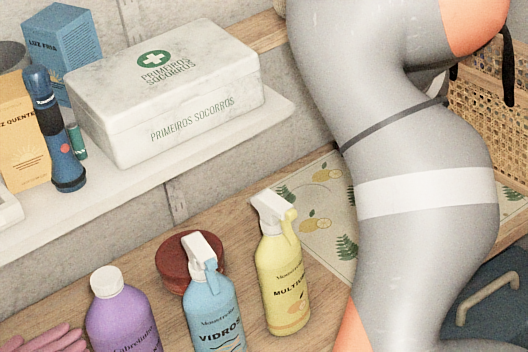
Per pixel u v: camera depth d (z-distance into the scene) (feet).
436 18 2.723
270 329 4.123
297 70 5.006
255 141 5.036
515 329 5.584
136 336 3.555
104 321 3.479
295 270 3.955
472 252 2.608
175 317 4.308
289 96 5.052
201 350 3.843
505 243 4.547
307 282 4.402
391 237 2.612
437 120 2.677
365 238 2.704
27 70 3.110
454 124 2.698
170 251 4.478
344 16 2.722
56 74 3.770
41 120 3.194
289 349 4.067
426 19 2.722
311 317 4.211
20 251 3.180
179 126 3.497
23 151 3.329
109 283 3.437
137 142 3.412
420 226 2.579
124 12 4.127
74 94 3.542
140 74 3.542
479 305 5.778
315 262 4.510
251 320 4.237
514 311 5.704
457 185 2.605
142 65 3.596
